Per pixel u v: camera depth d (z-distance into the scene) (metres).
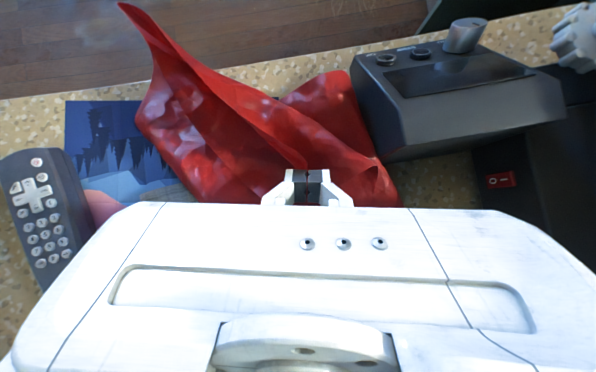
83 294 0.077
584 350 0.058
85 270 0.084
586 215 0.145
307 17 1.015
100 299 0.075
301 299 0.075
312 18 1.014
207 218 0.103
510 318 0.069
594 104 0.149
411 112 0.127
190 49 1.017
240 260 0.085
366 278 0.080
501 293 0.075
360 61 0.174
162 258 0.087
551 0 0.865
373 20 1.008
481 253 0.084
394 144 0.138
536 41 0.211
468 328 0.067
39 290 0.207
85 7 1.037
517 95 0.126
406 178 0.206
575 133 0.148
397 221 0.098
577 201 0.146
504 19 0.213
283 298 0.076
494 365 0.050
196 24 1.023
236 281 0.081
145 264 0.085
